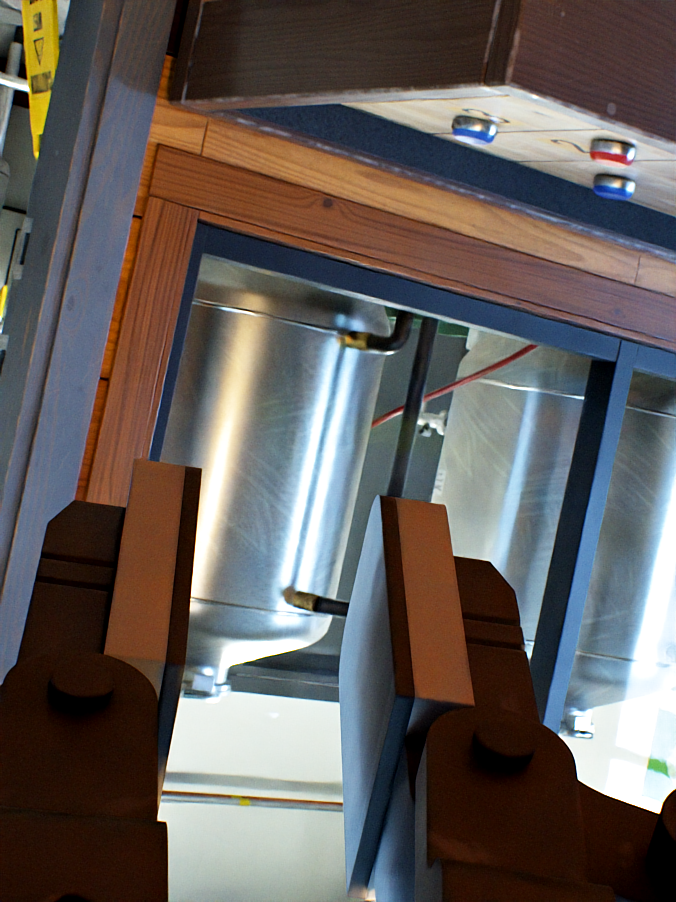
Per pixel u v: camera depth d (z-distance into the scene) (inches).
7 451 98.51
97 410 100.84
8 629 98.92
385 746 6.40
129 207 100.22
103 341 100.22
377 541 7.34
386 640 6.71
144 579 6.64
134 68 99.48
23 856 4.94
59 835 5.04
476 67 80.33
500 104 91.84
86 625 6.61
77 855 4.98
